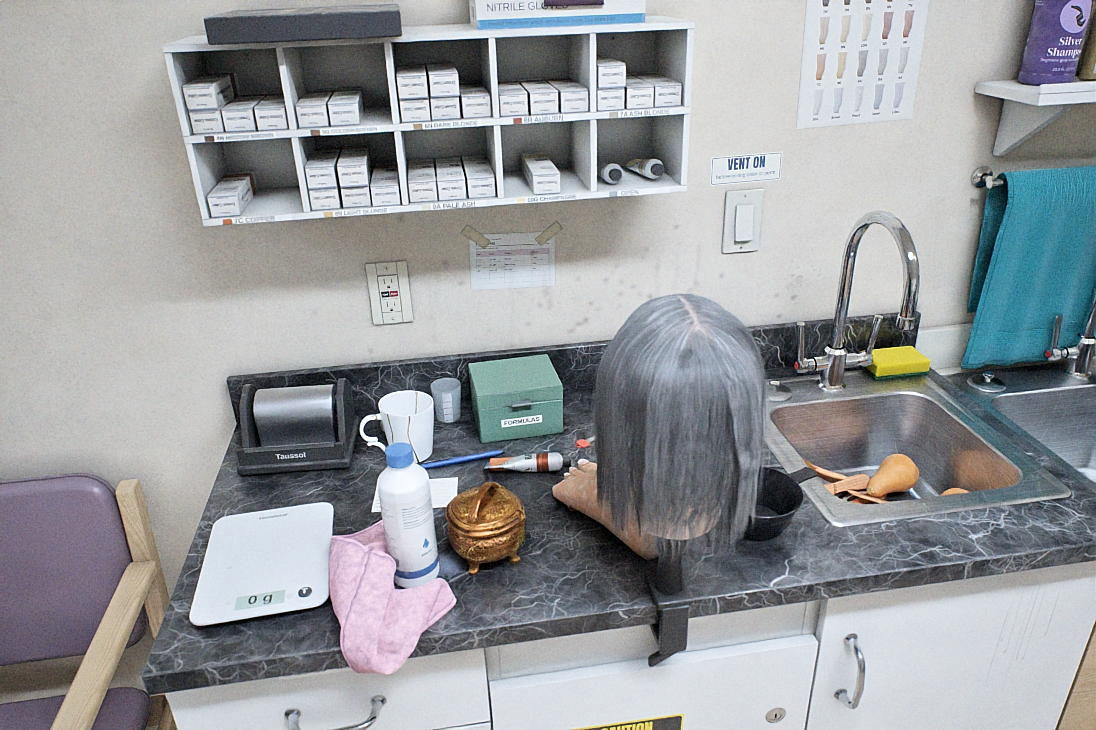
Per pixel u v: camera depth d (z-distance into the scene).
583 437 1.367
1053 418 1.569
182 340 1.379
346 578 0.995
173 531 1.544
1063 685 1.262
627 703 1.122
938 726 1.258
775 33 1.308
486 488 1.054
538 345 1.490
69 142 1.215
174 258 1.316
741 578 1.044
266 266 1.345
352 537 1.129
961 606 1.142
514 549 1.055
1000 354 1.567
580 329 1.489
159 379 1.404
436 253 1.382
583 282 1.449
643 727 1.149
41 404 1.390
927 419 1.458
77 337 1.348
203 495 1.519
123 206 1.267
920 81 1.382
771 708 1.176
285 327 1.398
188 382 1.415
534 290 1.441
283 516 1.164
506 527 1.033
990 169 1.469
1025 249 1.474
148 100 1.206
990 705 1.255
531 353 1.473
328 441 1.338
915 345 1.601
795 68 1.338
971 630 1.169
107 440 1.439
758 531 1.089
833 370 1.461
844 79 1.359
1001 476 1.278
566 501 1.171
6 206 1.240
